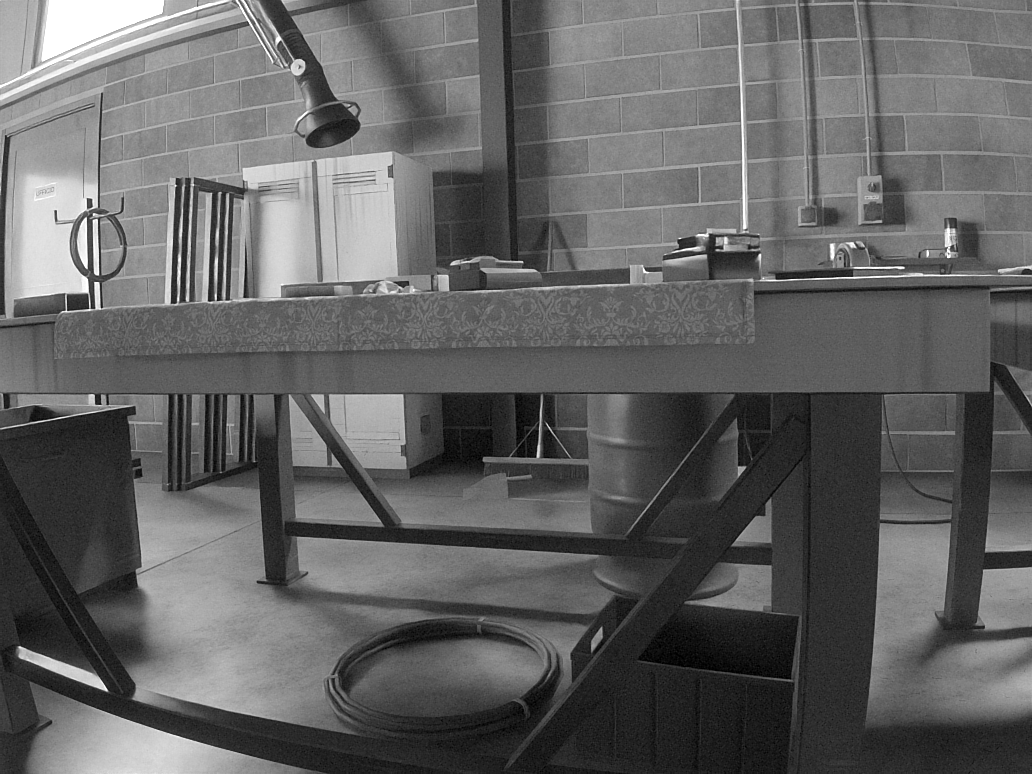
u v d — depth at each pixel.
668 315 0.835
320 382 1.031
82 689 1.255
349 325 0.950
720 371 0.879
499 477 3.561
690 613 1.584
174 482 3.782
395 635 1.935
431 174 4.200
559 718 0.996
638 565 2.205
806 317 0.847
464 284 0.960
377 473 3.962
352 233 3.836
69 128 5.057
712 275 0.859
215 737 1.164
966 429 1.807
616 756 1.365
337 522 2.370
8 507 1.272
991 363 1.776
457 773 1.041
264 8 4.013
